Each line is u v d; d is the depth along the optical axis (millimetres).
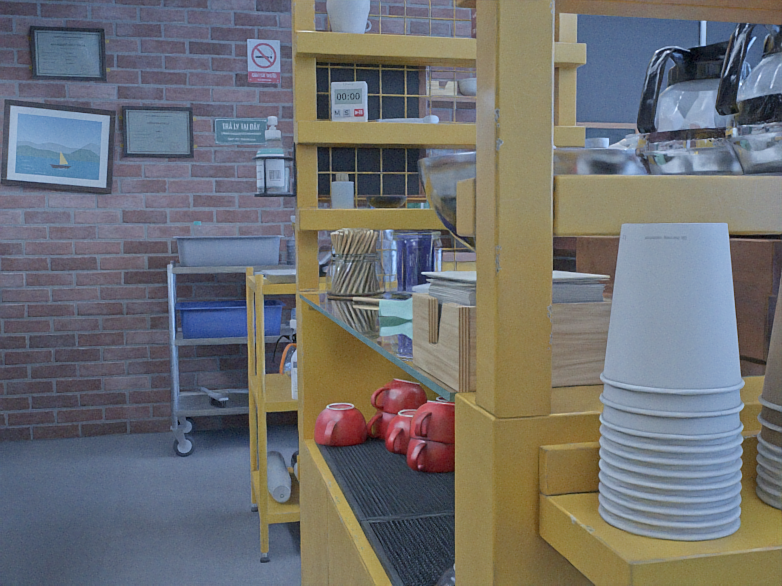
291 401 2564
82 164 4021
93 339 4116
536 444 542
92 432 4150
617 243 989
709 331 452
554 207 535
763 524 481
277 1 4186
